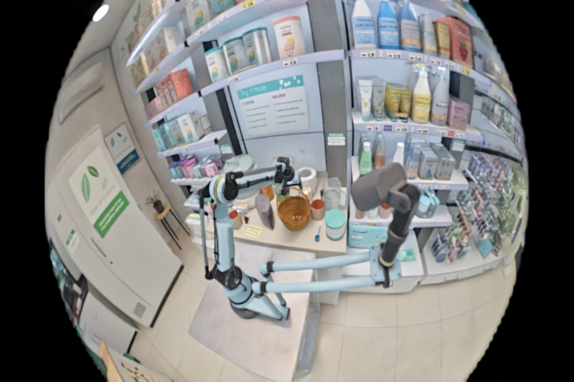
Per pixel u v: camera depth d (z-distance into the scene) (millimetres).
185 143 1066
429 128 533
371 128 643
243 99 992
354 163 941
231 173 396
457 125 469
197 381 859
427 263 1025
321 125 962
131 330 1030
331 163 974
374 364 814
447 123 514
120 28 704
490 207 516
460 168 730
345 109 770
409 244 1098
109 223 936
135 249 1204
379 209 935
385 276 219
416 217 860
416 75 516
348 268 1131
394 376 671
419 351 719
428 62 392
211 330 519
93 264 691
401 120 589
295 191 1114
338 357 949
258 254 772
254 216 1022
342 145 888
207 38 692
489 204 546
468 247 752
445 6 222
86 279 725
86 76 576
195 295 1571
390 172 184
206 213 1927
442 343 642
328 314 1240
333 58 533
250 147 1207
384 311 1103
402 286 1032
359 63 692
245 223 980
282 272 679
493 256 638
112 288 848
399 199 165
